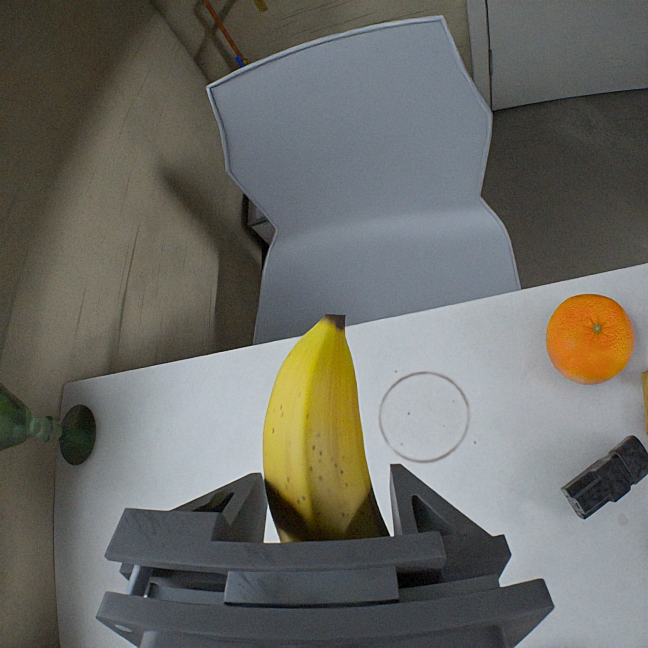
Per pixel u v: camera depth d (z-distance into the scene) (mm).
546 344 229
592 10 776
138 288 649
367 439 272
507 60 1007
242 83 451
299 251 702
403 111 476
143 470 334
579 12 794
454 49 364
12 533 322
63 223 498
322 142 545
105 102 605
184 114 890
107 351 551
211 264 915
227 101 470
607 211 947
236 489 119
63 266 490
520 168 1106
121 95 652
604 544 184
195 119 944
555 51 946
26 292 422
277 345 329
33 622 298
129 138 670
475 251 583
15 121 410
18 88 409
